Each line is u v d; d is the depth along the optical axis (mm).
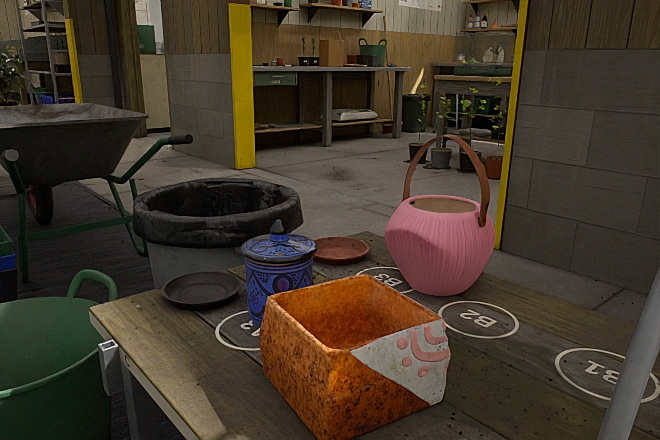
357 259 991
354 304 681
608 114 1928
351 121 5616
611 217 1990
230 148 4155
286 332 563
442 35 6903
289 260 700
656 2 1745
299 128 5043
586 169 2029
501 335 734
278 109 5450
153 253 1271
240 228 1180
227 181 1541
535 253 2265
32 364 1228
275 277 710
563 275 2113
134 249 2346
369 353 510
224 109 4112
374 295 669
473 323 769
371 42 6094
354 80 6058
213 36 4033
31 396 898
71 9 5229
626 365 200
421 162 4508
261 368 650
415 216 811
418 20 6531
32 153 1898
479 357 679
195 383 617
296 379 545
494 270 2157
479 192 3473
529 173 2217
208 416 560
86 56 5423
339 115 5460
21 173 1932
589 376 640
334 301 660
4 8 8854
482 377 635
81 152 2016
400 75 5732
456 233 786
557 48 2027
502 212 2336
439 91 4587
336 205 3115
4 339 1190
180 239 1175
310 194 3368
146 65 5901
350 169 4176
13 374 1209
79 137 1969
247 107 4020
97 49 5477
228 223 1167
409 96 6295
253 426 545
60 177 2033
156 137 5809
